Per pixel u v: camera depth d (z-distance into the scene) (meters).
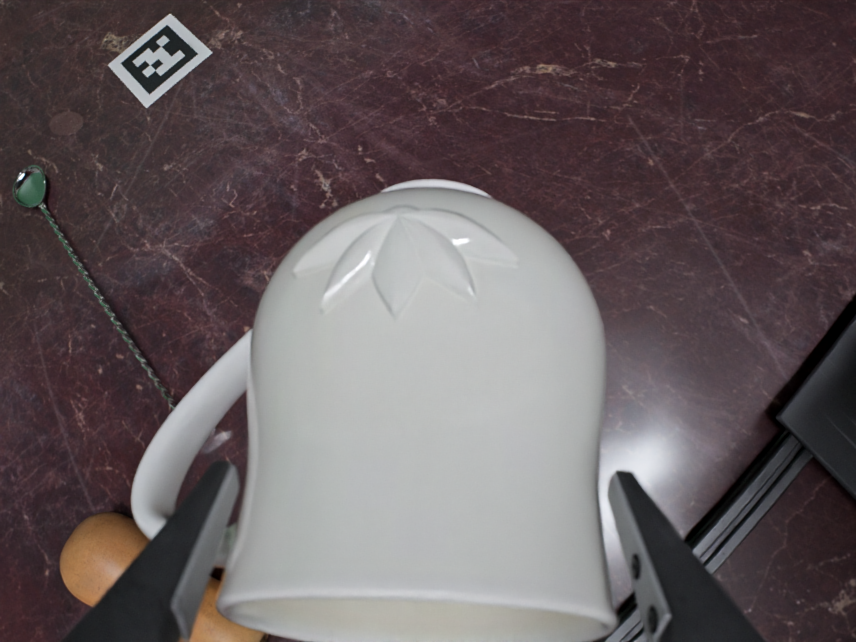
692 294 0.392
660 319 0.390
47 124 0.477
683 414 0.372
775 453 0.342
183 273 0.427
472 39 0.459
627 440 0.372
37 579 0.377
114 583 0.090
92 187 0.454
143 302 0.424
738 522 0.336
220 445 0.392
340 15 0.476
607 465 0.369
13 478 0.398
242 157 0.448
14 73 0.498
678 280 0.395
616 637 0.323
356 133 0.444
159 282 0.427
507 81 0.446
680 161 0.418
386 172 0.434
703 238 0.401
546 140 0.430
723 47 0.440
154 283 0.427
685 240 0.402
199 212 0.439
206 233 0.434
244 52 0.475
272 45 0.474
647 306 0.393
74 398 0.409
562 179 0.421
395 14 0.472
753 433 0.365
